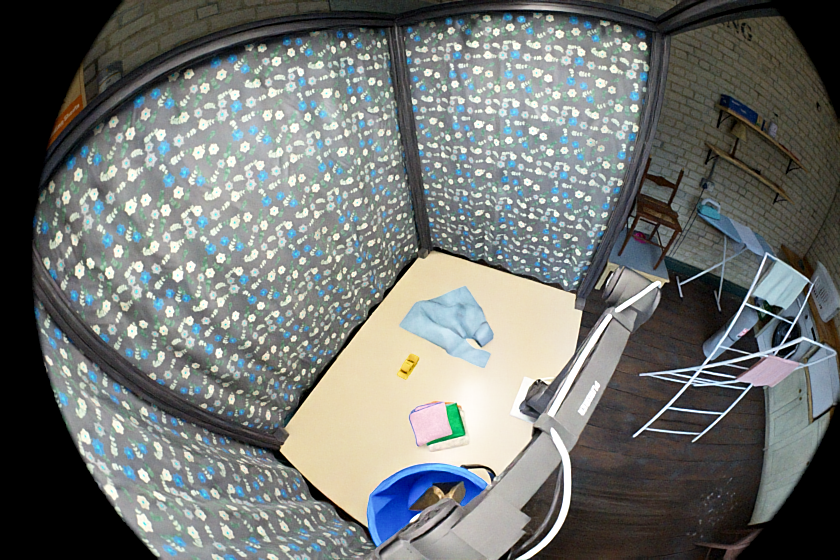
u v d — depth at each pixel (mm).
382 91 657
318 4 658
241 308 472
